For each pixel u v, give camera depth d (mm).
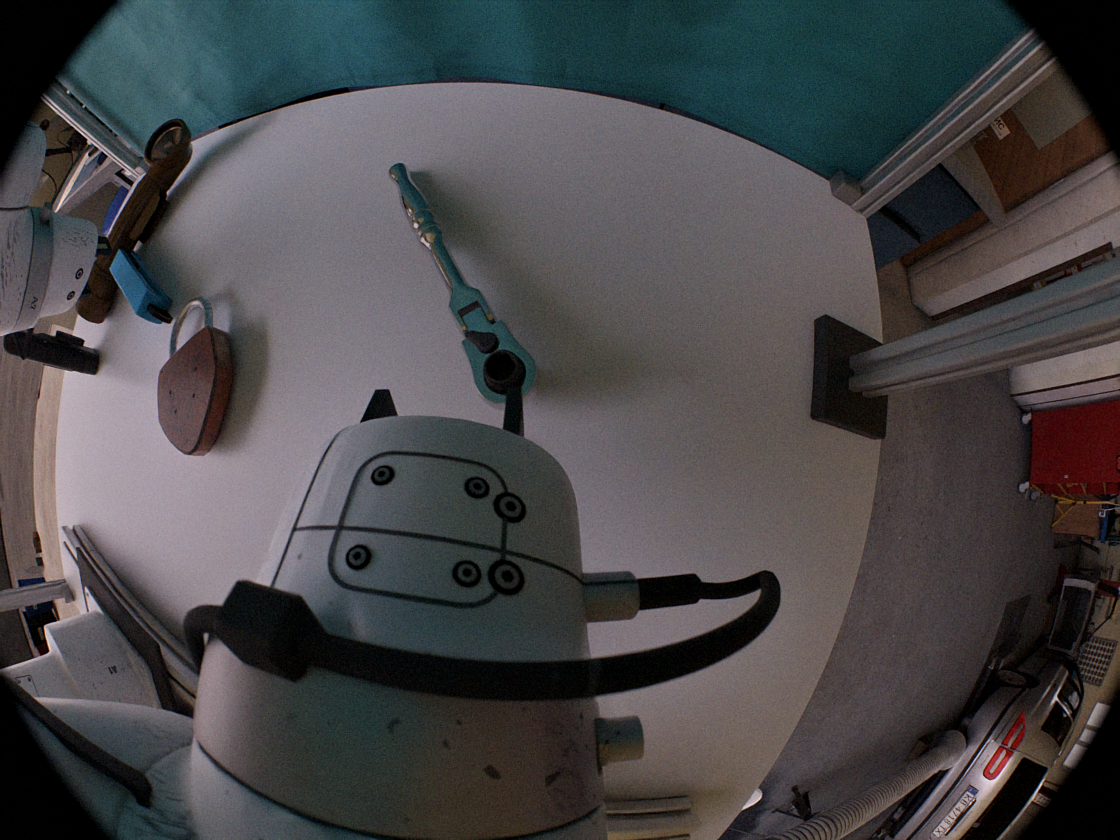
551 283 170
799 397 172
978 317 74
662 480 165
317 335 162
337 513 56
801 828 637
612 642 158
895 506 1063
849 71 94
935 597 1046
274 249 164
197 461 151
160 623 134
